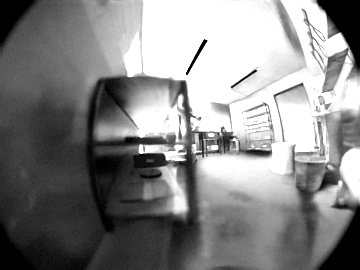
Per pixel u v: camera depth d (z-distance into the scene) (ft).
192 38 3.532
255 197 1.475
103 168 1.338
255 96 8.467
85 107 0.865
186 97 1.375
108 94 1.497
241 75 6.230
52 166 0.357
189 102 1.379
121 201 1.267
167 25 2.678
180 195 1.643
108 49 1.003
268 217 0.754
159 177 2.762
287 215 0.534
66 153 0.555
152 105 2.444
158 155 4.178
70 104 0.586
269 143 6.592
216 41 3.494
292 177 1.437
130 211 1.067
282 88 4.775
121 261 0.384
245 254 0.365
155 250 0.655
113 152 1.868
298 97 3.546
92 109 0.994
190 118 1.353
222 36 3.030
